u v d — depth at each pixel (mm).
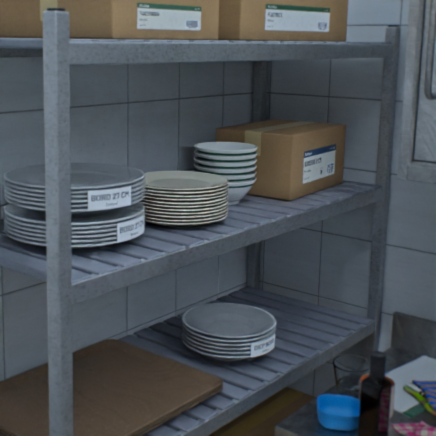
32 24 1429
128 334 2011
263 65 2263
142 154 1960
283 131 1880
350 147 2158
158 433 1494
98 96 1814
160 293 2090
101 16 1316
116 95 1859
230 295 2311
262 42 1531
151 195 1580
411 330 2088
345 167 2180
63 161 1158
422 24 1640
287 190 1838
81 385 1656
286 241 2343
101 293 1266
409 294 2099
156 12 1387
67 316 1207
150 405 1569
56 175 1153
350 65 2126
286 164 1830
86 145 1805
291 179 1829
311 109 2225
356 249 2188
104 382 1672
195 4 1476
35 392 1621
